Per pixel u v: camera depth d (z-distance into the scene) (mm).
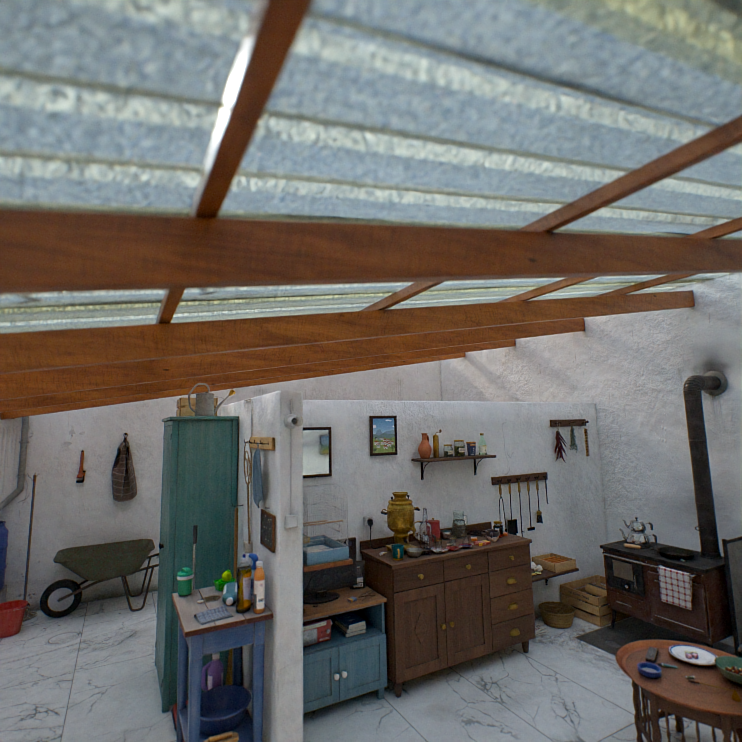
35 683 3252
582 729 2638
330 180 1067
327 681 2802
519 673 3245
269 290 1964
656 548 3870
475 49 714
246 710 2553
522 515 4239
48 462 4805
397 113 848
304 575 3006
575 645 3635
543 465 4447
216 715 2507
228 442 3279
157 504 5232
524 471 4321
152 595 4954
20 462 4632
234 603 2522
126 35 586
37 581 4638
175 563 3023
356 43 696
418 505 3728
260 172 1018
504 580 3457
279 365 3371
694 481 3680
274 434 2555
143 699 3028
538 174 1217
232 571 3174
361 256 1189
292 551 2451
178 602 2554
